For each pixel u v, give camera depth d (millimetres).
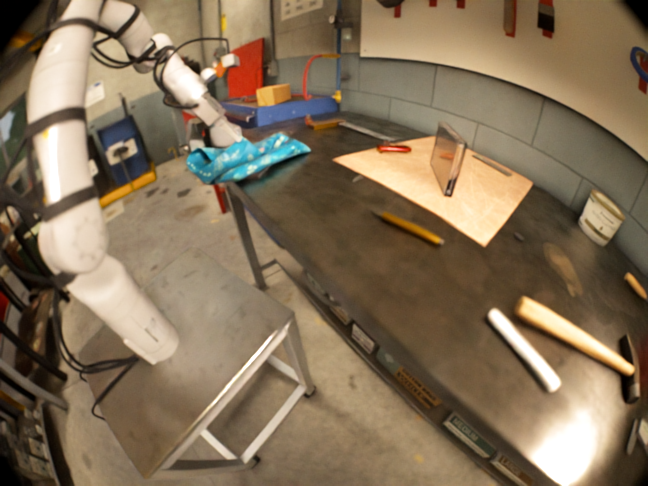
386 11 594
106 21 114
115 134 1913
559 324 214
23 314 742
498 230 393
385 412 903
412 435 813
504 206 455
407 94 803
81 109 130
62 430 469
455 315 267
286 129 824
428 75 684
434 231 384
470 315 266
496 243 365
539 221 426
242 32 1419
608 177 342
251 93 1615
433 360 228
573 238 388
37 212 109
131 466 539
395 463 724
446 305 278
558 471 96
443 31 511
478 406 184
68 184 144
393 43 681
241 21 1337
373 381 1015
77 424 564
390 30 648
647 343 151
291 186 486
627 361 148
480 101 595
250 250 1174
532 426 152
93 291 222
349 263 330
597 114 280
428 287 300
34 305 833
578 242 378
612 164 313
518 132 547
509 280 304
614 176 321
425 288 299
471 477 611
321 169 547
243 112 1036
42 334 709
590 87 253
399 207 433
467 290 294
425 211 426
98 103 1775
